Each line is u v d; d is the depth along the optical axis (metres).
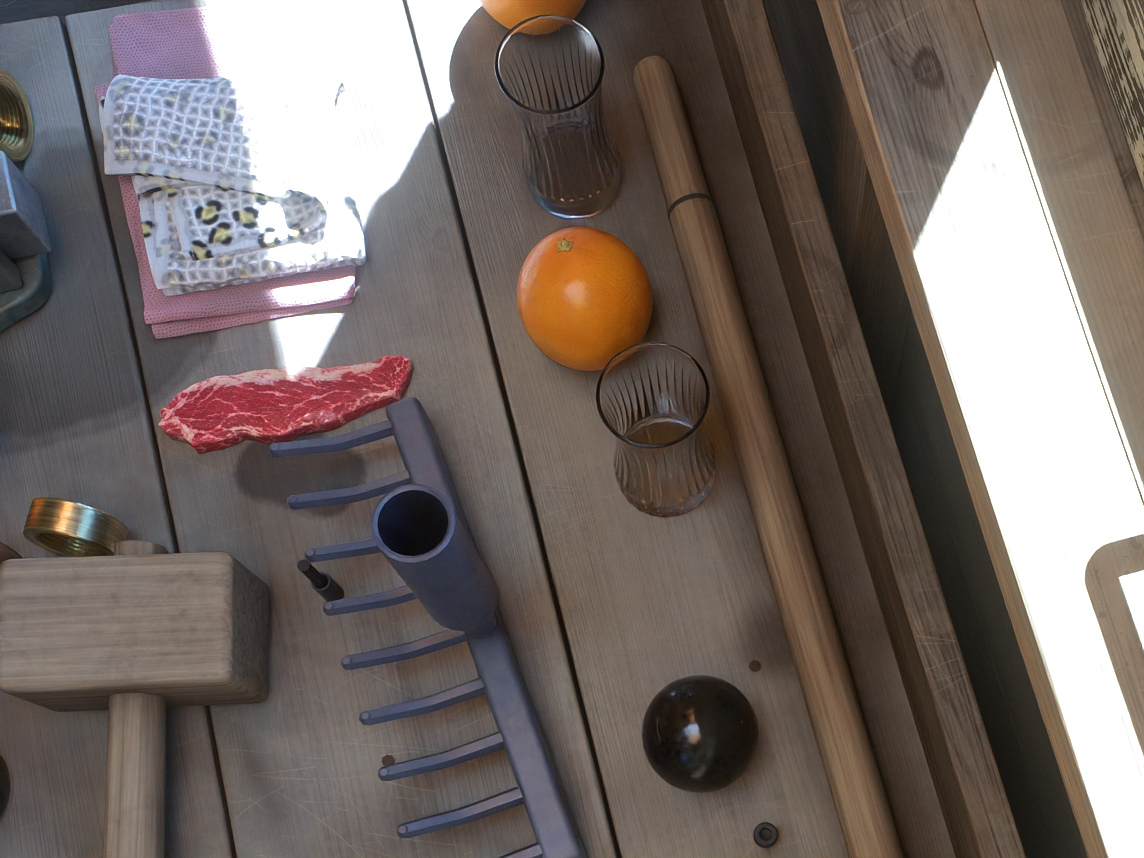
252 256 0.775
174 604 0.681
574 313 0.715
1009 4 0.479
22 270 0.773
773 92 0.741
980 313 0.452
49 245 0.769
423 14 0.832
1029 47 0.475
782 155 0.732
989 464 0.440
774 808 0.722
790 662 0.740
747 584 0.751
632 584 0.750
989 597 0.847
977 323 0.451
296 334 0.783
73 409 0.771
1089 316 0.452
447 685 0.736
